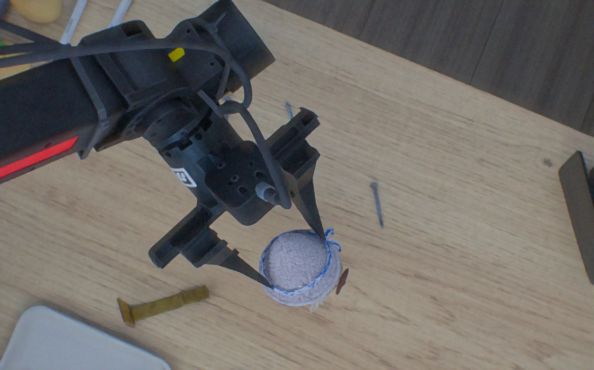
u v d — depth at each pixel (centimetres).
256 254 109.5
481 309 108.4
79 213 110.2
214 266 109.3
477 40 190.6
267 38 113.4
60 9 111.0
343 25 191.1
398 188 110.6
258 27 113.7
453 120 111.9
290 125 95.0
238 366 107.5
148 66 80.7
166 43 71.1
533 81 189.3
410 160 111.1
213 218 92.9
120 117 80.6
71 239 109.8
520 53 190.2
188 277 109.1
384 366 107.5
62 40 112.6
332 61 113.0
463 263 109.3
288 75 112.7
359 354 107.7
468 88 112.5
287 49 113.2
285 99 112.3
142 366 107.0
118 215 110.2
